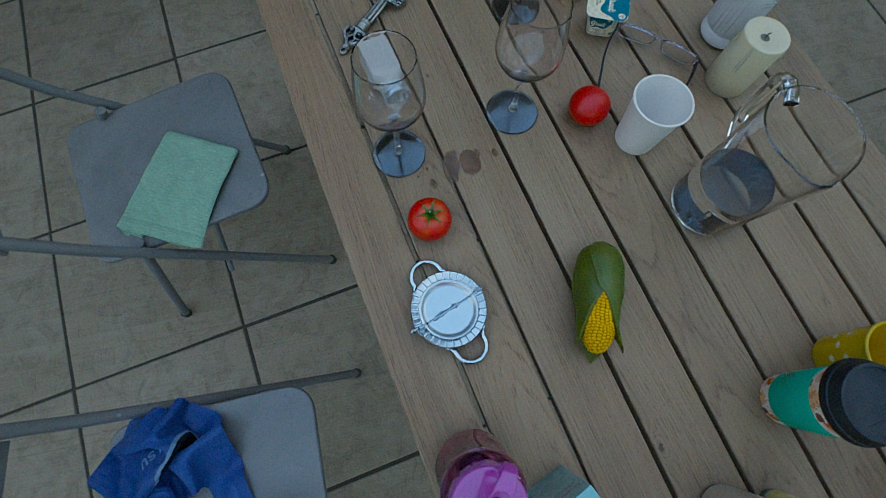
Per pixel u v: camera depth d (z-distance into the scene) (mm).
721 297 602
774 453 546
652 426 554
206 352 1296
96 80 1556
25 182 1444
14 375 1273
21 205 1421
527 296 599
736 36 619
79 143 976
